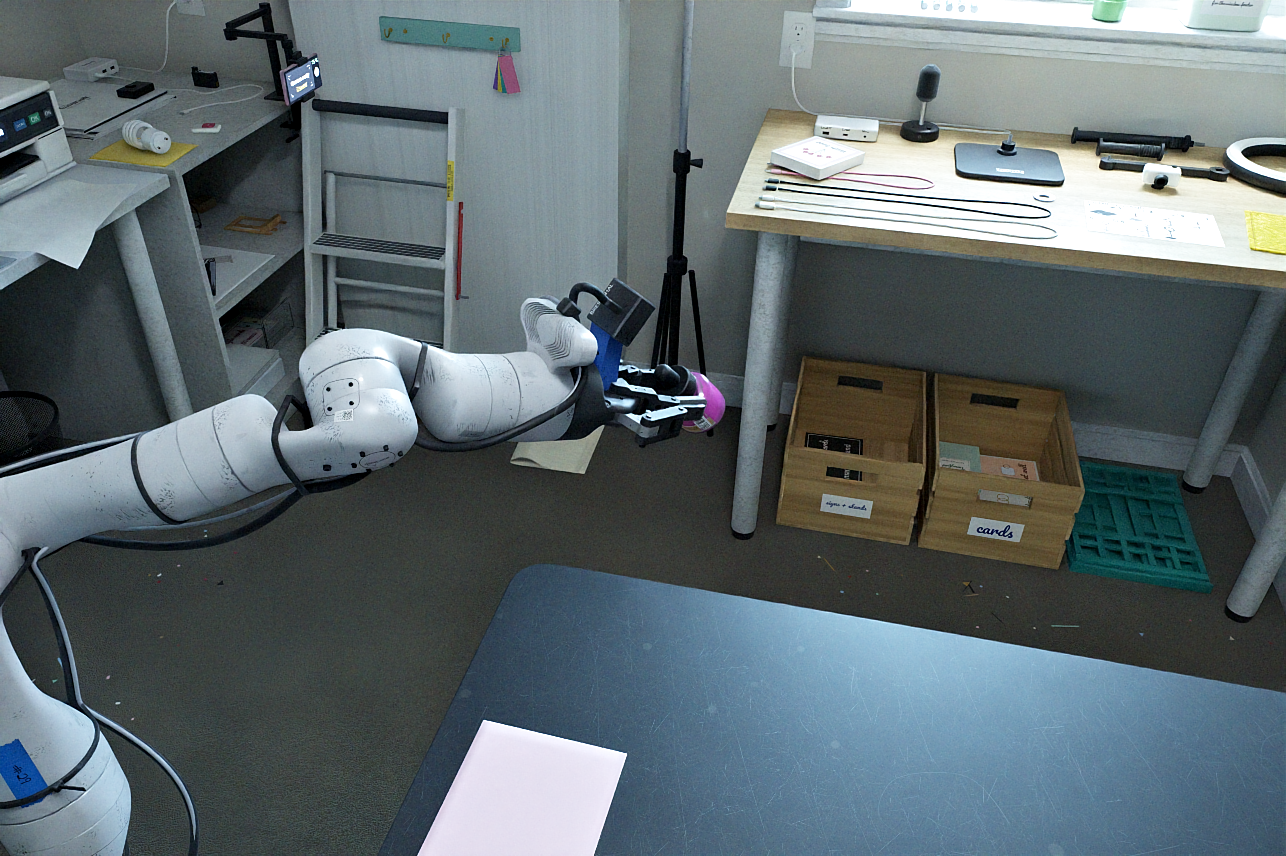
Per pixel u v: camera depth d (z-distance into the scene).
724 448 2.568
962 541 2.239
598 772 0.908
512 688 0.984
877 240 1.759
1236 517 2.387
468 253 2.539
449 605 2.098
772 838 0.859
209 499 0.717
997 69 2.121
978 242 1.721
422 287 2.627
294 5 2.279
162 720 1.849
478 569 2.188
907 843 0.858
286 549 2.227
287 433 0.703
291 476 0.720
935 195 1.871
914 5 2.138
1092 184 1.930
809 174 1.918
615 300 0.848
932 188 1.899
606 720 0.955
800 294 2.508
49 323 2.336
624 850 0.847
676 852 0.847
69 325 2.325
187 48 2.507
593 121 2.273
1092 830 0.873
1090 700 0.988
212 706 1.877
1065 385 2.488
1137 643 2.054
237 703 1.883
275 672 1.945
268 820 1.688
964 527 2.217
